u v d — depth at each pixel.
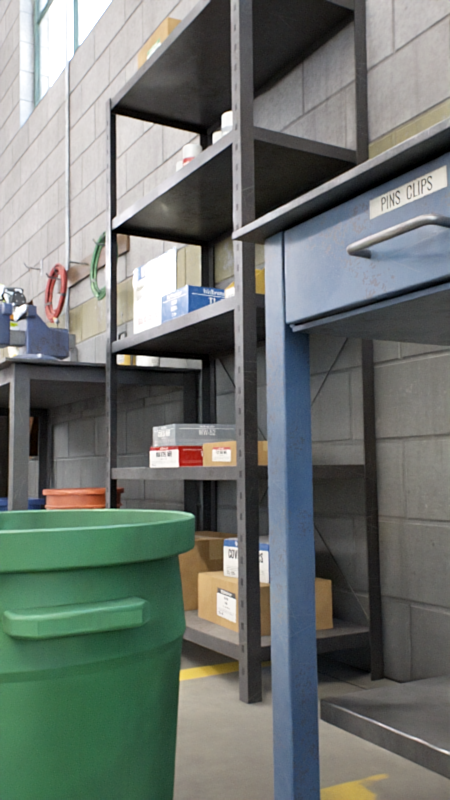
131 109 2.751
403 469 1.972
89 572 0.703
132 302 3.514
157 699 0.753
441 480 1.857
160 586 0.765
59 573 0.690
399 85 2.034
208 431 2.415
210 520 2.798
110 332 2.628
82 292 4.096
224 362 2.773
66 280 4.142
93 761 0.695
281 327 1.173
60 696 0.682
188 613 2.266
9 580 0.677
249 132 1.933
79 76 4.233
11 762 0.665
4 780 0.664
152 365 2.996
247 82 1.942
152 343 2.582
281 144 1.987
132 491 3.440
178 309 2.374
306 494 1.166
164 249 3.239
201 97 2.669
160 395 3.227
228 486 2.718
